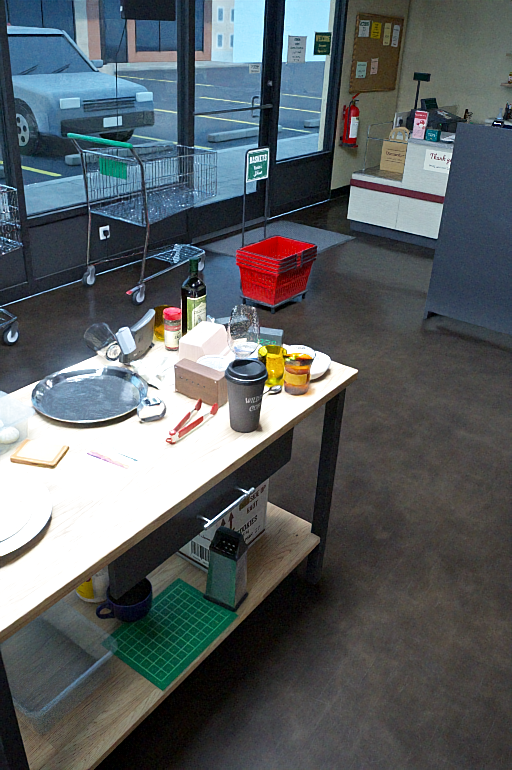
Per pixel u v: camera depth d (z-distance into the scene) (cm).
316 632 201.1
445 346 387.1
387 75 706.4
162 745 166.8
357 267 505.1
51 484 131.6
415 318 422.1
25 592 106.7
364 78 669.7
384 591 217.1
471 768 164.5
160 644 168.0
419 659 193.7
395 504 257.1
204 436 149.3
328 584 218.8
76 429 149.3
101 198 453.8
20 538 114.4
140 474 135.9
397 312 429.5
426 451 290.2
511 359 376.0
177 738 168.7
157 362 173.4
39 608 105.6
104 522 122.6
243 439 149.0
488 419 316.5
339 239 566.3
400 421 311.3
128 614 168.9
